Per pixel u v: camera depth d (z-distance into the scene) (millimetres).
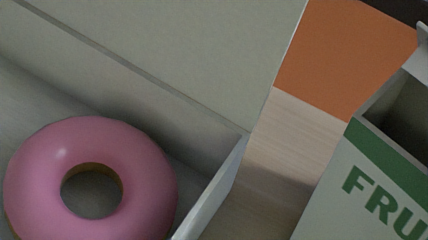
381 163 451
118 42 523
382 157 448
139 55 521
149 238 514
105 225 510
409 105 489
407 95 485
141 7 500
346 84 999
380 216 477
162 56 514
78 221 509
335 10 1044
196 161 559
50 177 520
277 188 573
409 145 507
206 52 498
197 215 498
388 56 1025
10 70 581
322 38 1023
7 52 579
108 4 510
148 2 496
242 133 517
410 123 497
